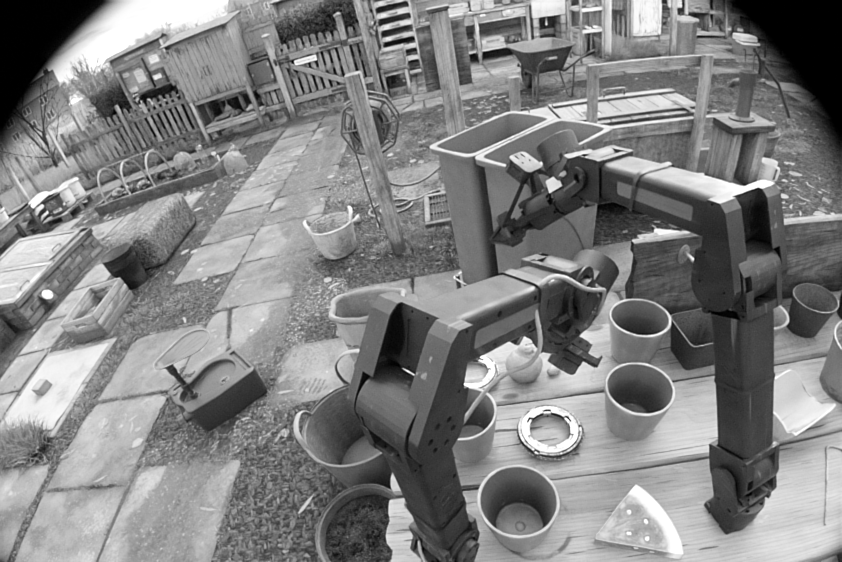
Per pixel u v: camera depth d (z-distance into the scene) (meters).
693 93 4.183
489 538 0.618
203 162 5.597
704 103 2.038
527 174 0.665
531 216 0.667
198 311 2.880
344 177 4.126
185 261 3.539
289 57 6.075
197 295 3.049
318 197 3.884
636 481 0.631
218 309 2.834
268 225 3.676
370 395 0.332
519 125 1.843
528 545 0.555
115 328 2.990
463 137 1.766
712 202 0.367
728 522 0.533
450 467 0.395
